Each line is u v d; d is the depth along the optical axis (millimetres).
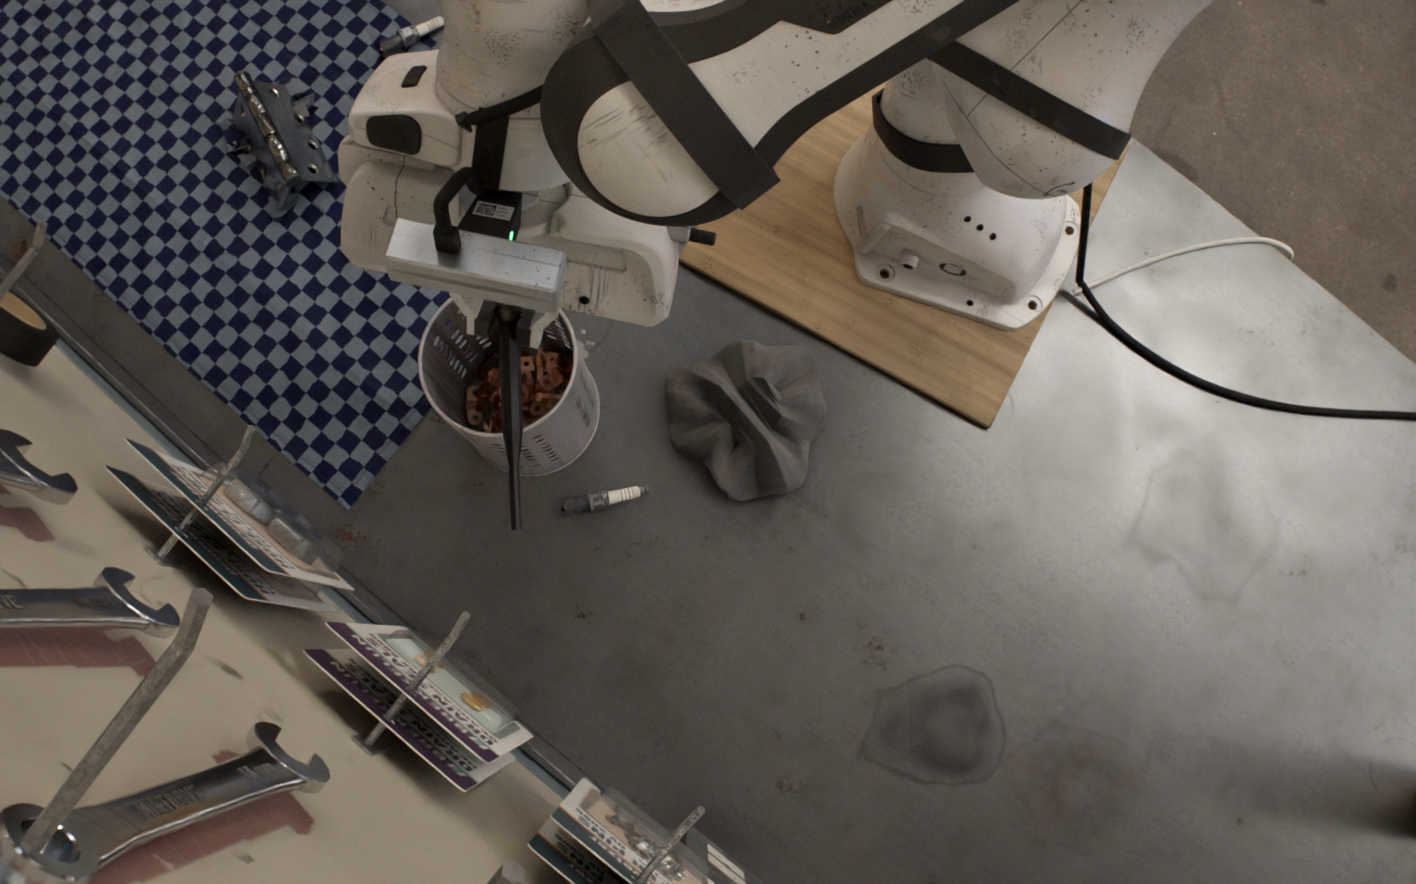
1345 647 977
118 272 1028
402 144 606
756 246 1027
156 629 379
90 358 942
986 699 968
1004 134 660
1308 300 1033
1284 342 1026
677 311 1025
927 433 1008
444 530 990
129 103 1057
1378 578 988
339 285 1027
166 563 513
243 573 546
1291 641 978
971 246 941
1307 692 970
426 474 998
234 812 333
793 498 997
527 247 592
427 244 587
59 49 1068
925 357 1010
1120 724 965
